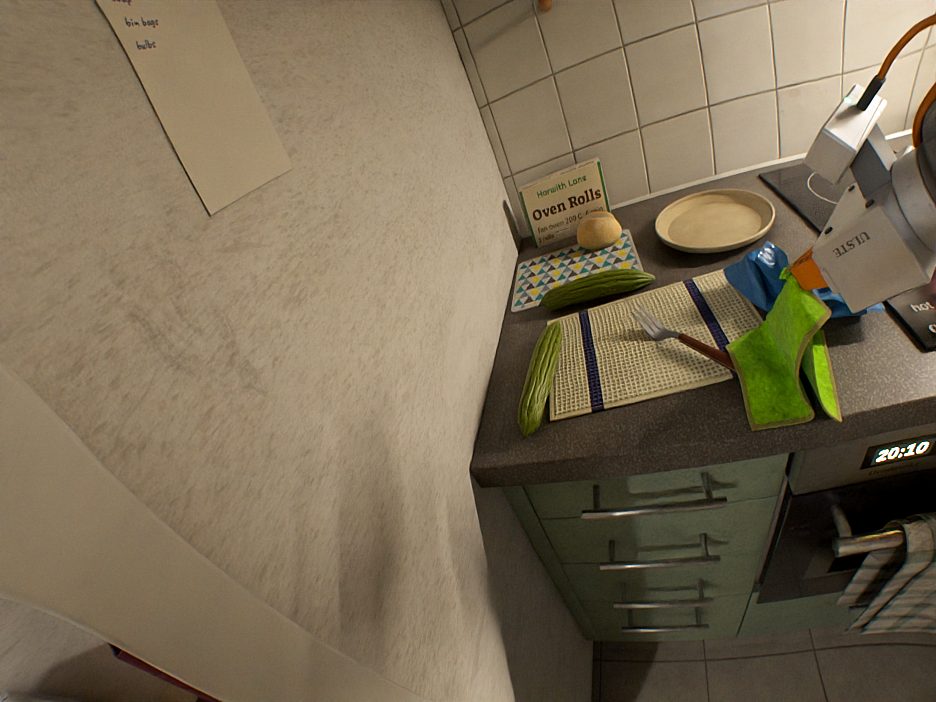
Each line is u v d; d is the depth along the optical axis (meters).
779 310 0.308
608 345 0.509
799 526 0.427
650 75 0.651
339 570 0.252
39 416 0.099
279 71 0.261
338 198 0.314
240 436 0.202
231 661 0.150
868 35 0.488
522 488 0.536
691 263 0.562
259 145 0.237
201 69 0.193
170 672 0.123
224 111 0.210
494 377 0.572
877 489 0.358
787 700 0.685
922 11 0.454
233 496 0.191
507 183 0.846
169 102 0.173
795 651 0.745
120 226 0.148
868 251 0.177
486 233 0.673
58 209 0.120
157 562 0.131
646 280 0.558
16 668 0.810
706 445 0.355
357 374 0.306
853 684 0.637
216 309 0.198
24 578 0.088
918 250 0.155
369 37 0.394
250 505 0.199
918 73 0.495
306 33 0.293
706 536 0.520
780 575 0.510
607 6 0.598
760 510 0.460
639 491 0.485
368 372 0.320
